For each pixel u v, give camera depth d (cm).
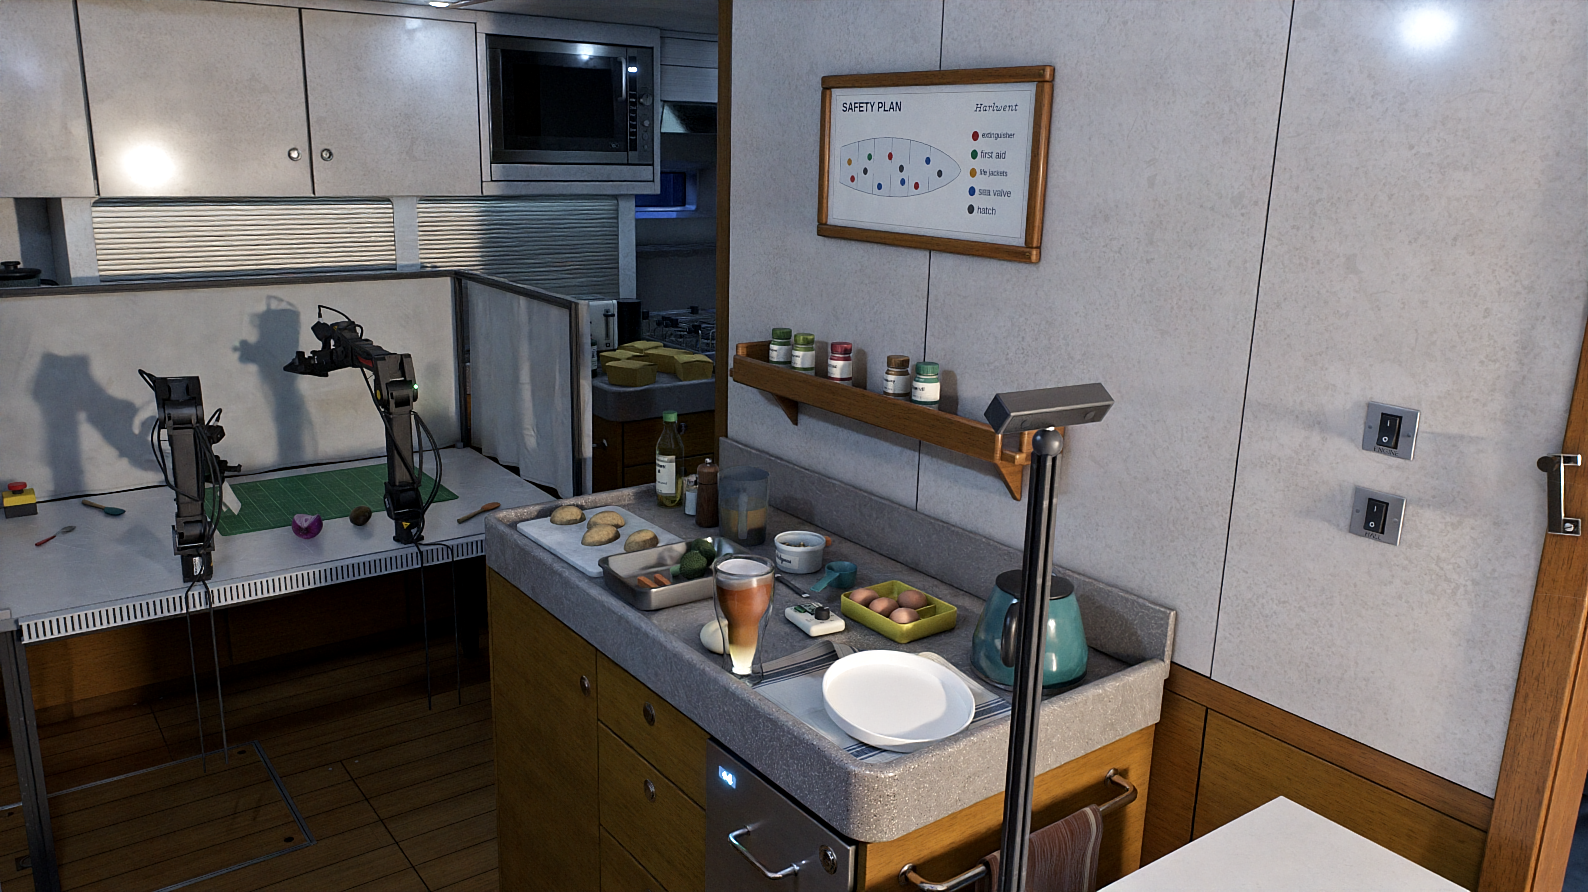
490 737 332.2
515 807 238.3
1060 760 160.1
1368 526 144.4
